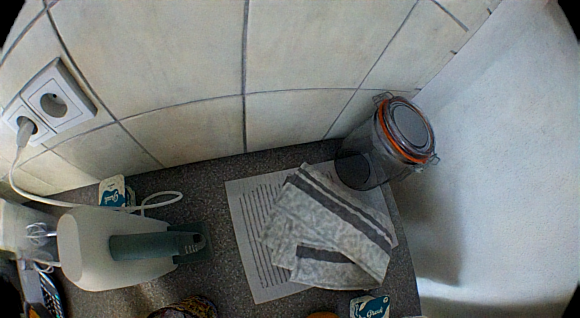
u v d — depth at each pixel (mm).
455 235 386
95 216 96
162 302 196
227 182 299
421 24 131
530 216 158
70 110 85
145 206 205
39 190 133
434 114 421
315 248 269
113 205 191
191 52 118
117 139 167
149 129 179
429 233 486
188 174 289
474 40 152
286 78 182
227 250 258
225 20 103
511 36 117
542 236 111
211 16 96
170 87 141
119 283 96
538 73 97
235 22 107
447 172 412
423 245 511
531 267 118
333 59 170
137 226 150
